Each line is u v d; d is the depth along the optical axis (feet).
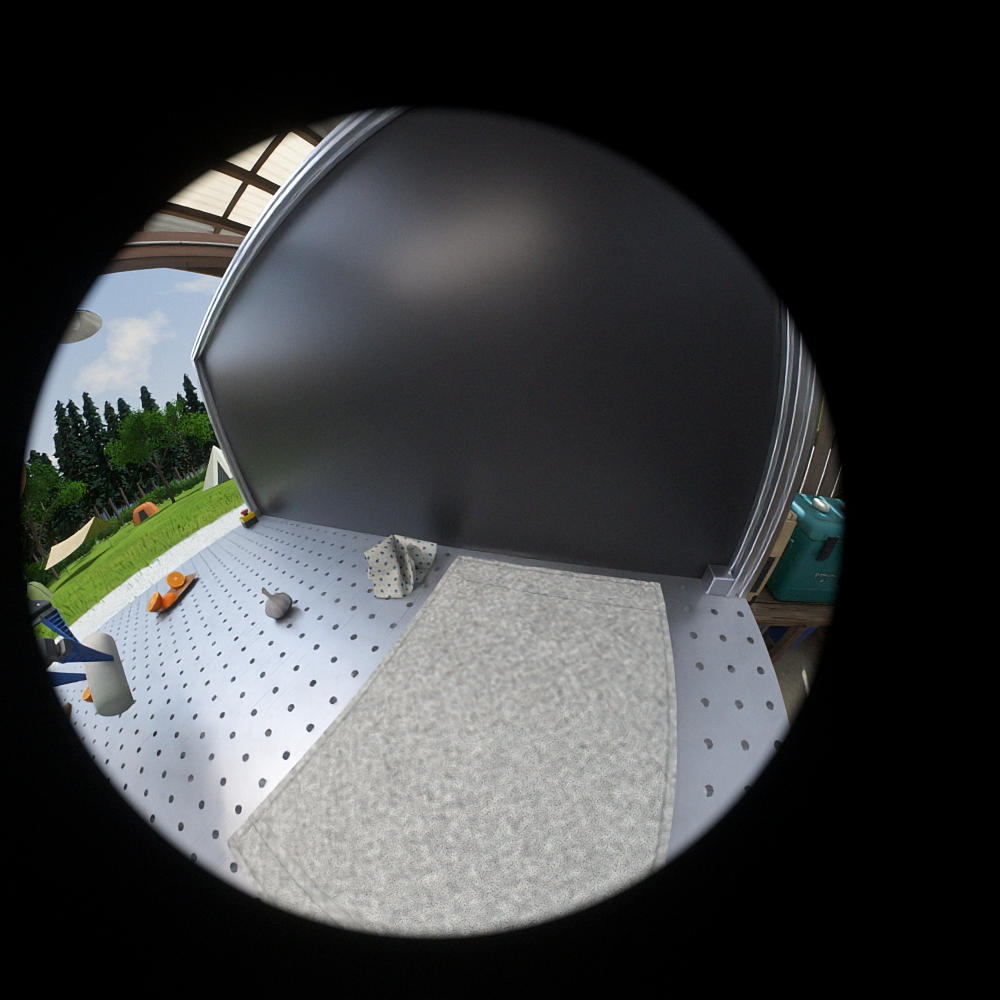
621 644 0.836
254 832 0.388
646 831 0.261
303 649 1.205
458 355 1.086
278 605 1.408
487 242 0.712
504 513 1.434
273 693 0.962
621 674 0.730
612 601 1.038
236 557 2.476
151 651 1.229
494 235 0.680
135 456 42.168
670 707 0.541
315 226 0.914
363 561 1.878
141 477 78.478
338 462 1.960
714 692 0.496
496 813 0.460
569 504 1.198
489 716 0.758
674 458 0.805
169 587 2.159
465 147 0.427
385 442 1.607
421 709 0.834
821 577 0.964
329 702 0.913
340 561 1.954
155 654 1.201
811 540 1.016
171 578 2.027
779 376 0.361
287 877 0.273
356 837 0.426
